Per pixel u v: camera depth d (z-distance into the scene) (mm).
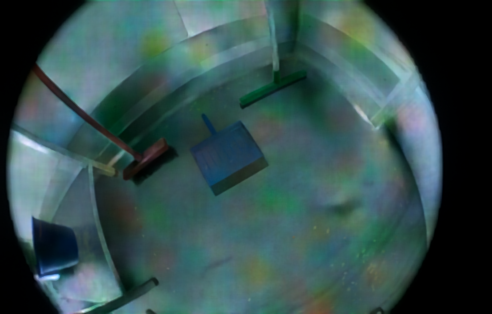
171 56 443
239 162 567
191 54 479
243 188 542
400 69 151
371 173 430
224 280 458
